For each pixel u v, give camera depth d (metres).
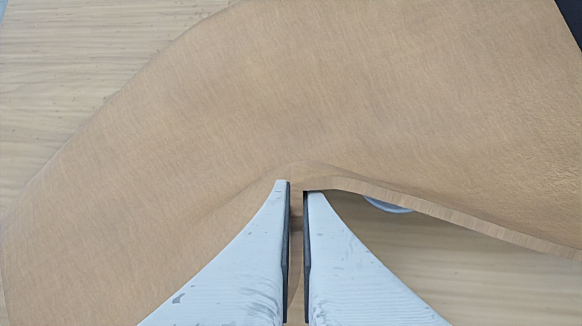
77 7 0.333
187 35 0.228
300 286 0.246
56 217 0.227
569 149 0.201
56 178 0.231
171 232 0.219
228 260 0.094
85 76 0.312
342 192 0.259
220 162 0.234
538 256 0.233
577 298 0.224
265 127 0.234
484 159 0.209
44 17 0.334
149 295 0.194
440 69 0.223
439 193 0.189
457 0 0.224
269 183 0.159
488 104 0.219
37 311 0.213
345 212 0.255
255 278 0.087
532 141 0.208
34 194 0.235
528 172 0.197
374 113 0.228
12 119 0.310
